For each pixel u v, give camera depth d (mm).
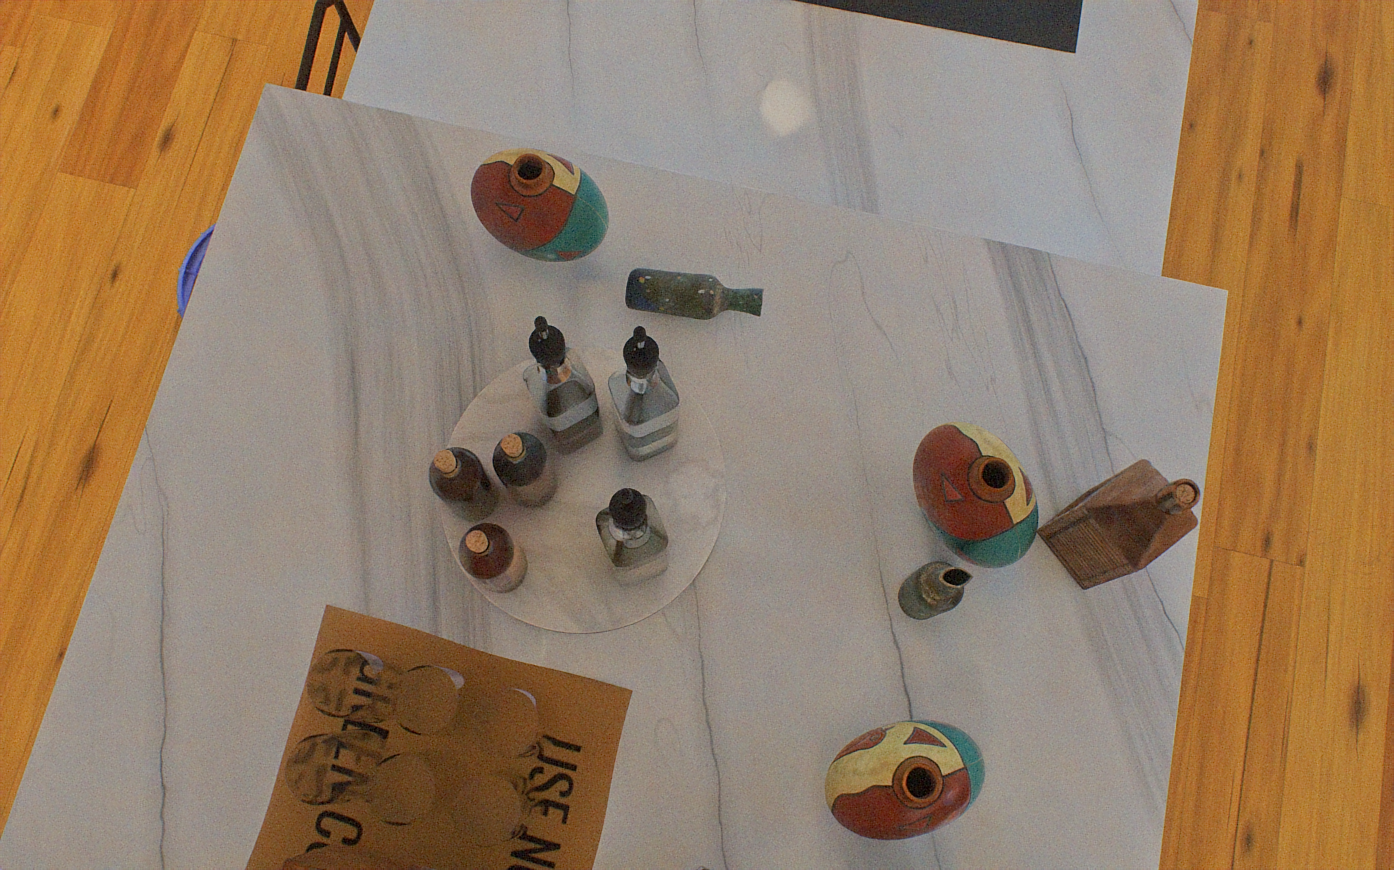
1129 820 1184
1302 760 2231
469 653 1225
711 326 1315
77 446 2391
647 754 1201
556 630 1220
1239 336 2440
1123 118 1618
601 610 1225
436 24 1658
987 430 1165
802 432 1284
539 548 1241
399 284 1328
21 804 1192
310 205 1353
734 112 1622
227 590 1244
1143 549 1081
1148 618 1233
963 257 1334
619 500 972
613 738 1203
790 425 1286
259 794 1193
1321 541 2334
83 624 1236
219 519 1263
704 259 1334
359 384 1300
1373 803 2212
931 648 1226
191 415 1291
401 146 1371
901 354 1306
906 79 1634
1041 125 1616
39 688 2273
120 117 2574
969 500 1121
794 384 1298
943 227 1579
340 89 2588
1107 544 1124
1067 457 1276
